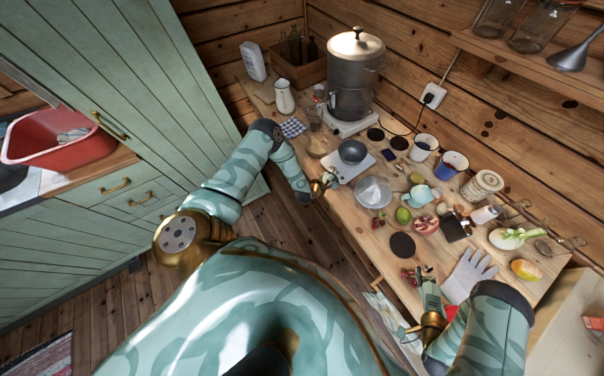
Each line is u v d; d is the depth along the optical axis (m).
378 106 1.148
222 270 0.189
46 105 0.947
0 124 0.889
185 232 0.235
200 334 0.154
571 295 0.585
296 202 1.689
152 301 1.301
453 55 0.717
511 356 0.213
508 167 0.745
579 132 0.550
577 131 0.552
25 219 0.779
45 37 0.507
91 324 1.236
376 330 0.199
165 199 1.100
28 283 0.992
